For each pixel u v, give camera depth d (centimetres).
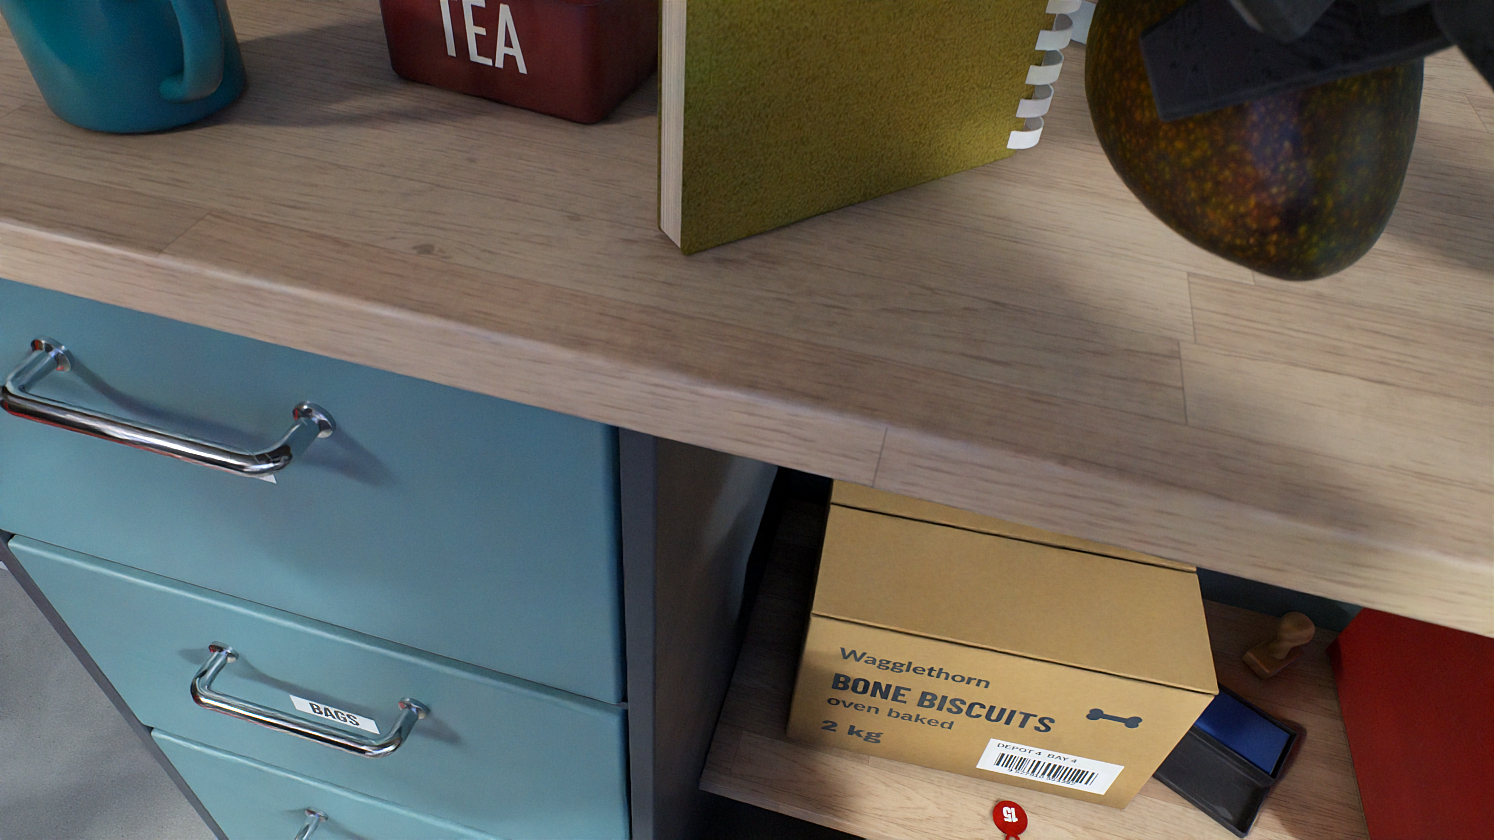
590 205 36.7
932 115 37.1
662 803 62.8
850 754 85.3
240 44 44.5
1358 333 33.9
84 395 44.8
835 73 33.1
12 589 124.0
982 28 35.6
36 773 107.4
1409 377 32.3
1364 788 84.7
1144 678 69.7
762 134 33.0
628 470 38.3
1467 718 73.6
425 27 40.5
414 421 39.5
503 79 40.8
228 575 53.3
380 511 44.8
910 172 38.5
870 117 35.3
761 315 32.5
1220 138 21.4
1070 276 35.3
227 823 85.9
